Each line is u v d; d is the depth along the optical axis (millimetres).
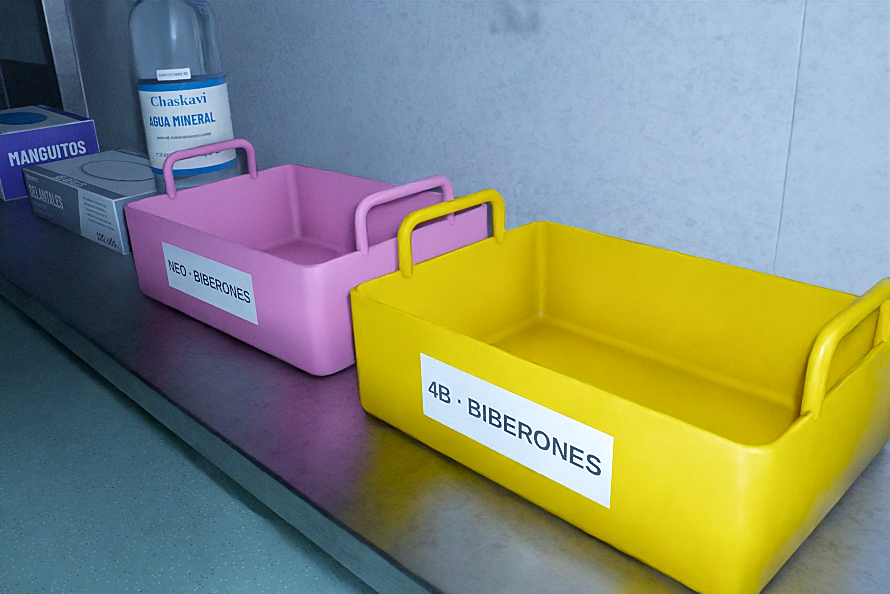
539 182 753
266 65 1027
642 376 537
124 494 773
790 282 472
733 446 315
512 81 740
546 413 387
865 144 533
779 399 498
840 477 393
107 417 913
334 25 903
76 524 732
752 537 326
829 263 575
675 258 525
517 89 739
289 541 701
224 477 795
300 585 650
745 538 327
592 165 703
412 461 461
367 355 487
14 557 690
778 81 563
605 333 588
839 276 573
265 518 732
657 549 361
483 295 576
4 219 978
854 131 536
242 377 565
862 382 377
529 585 364
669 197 656
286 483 446
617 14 640
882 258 547
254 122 1089
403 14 817
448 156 832
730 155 606
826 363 326
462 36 768
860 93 525
